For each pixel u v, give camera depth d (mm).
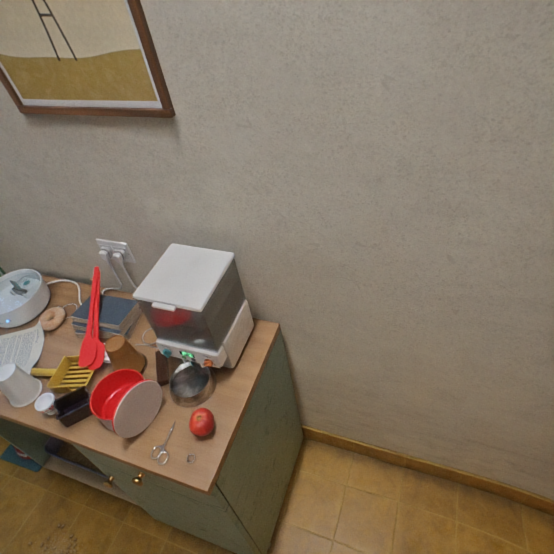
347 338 1241
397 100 717
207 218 1088
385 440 1611
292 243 1043
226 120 862
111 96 910
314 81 744
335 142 812
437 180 794
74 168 1133
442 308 1022
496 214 801
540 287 881
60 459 1814
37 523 1746
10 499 1832
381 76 699
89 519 1722
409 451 1606
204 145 926
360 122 767
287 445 1572
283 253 1080
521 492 1496
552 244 804
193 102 860
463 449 1456
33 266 1619
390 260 972
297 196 935
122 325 1278
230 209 1036
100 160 1076
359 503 1623
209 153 937
